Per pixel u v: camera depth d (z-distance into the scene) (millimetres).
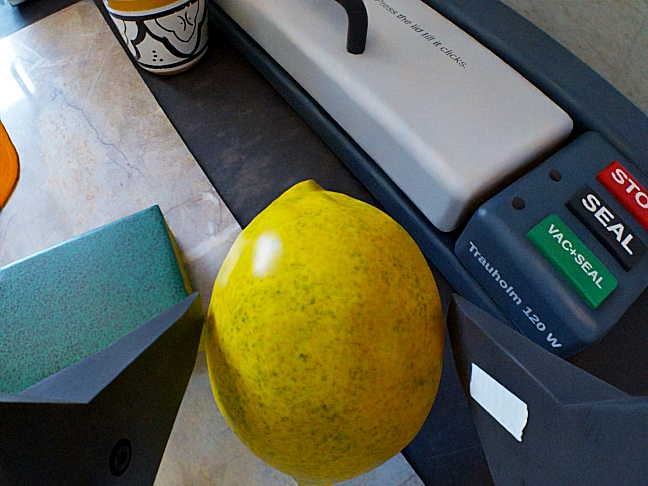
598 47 293
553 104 200
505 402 89
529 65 211
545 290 155
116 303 175
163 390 99
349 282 105
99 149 257
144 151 256
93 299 176
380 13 230
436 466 180
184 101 283
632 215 169
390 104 193
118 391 80
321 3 234
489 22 226
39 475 56
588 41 298
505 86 204
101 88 285
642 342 208
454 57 213
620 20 263
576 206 166
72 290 177
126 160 253
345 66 206
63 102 278
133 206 237
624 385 197
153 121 268
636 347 207
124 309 174
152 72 292
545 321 162
